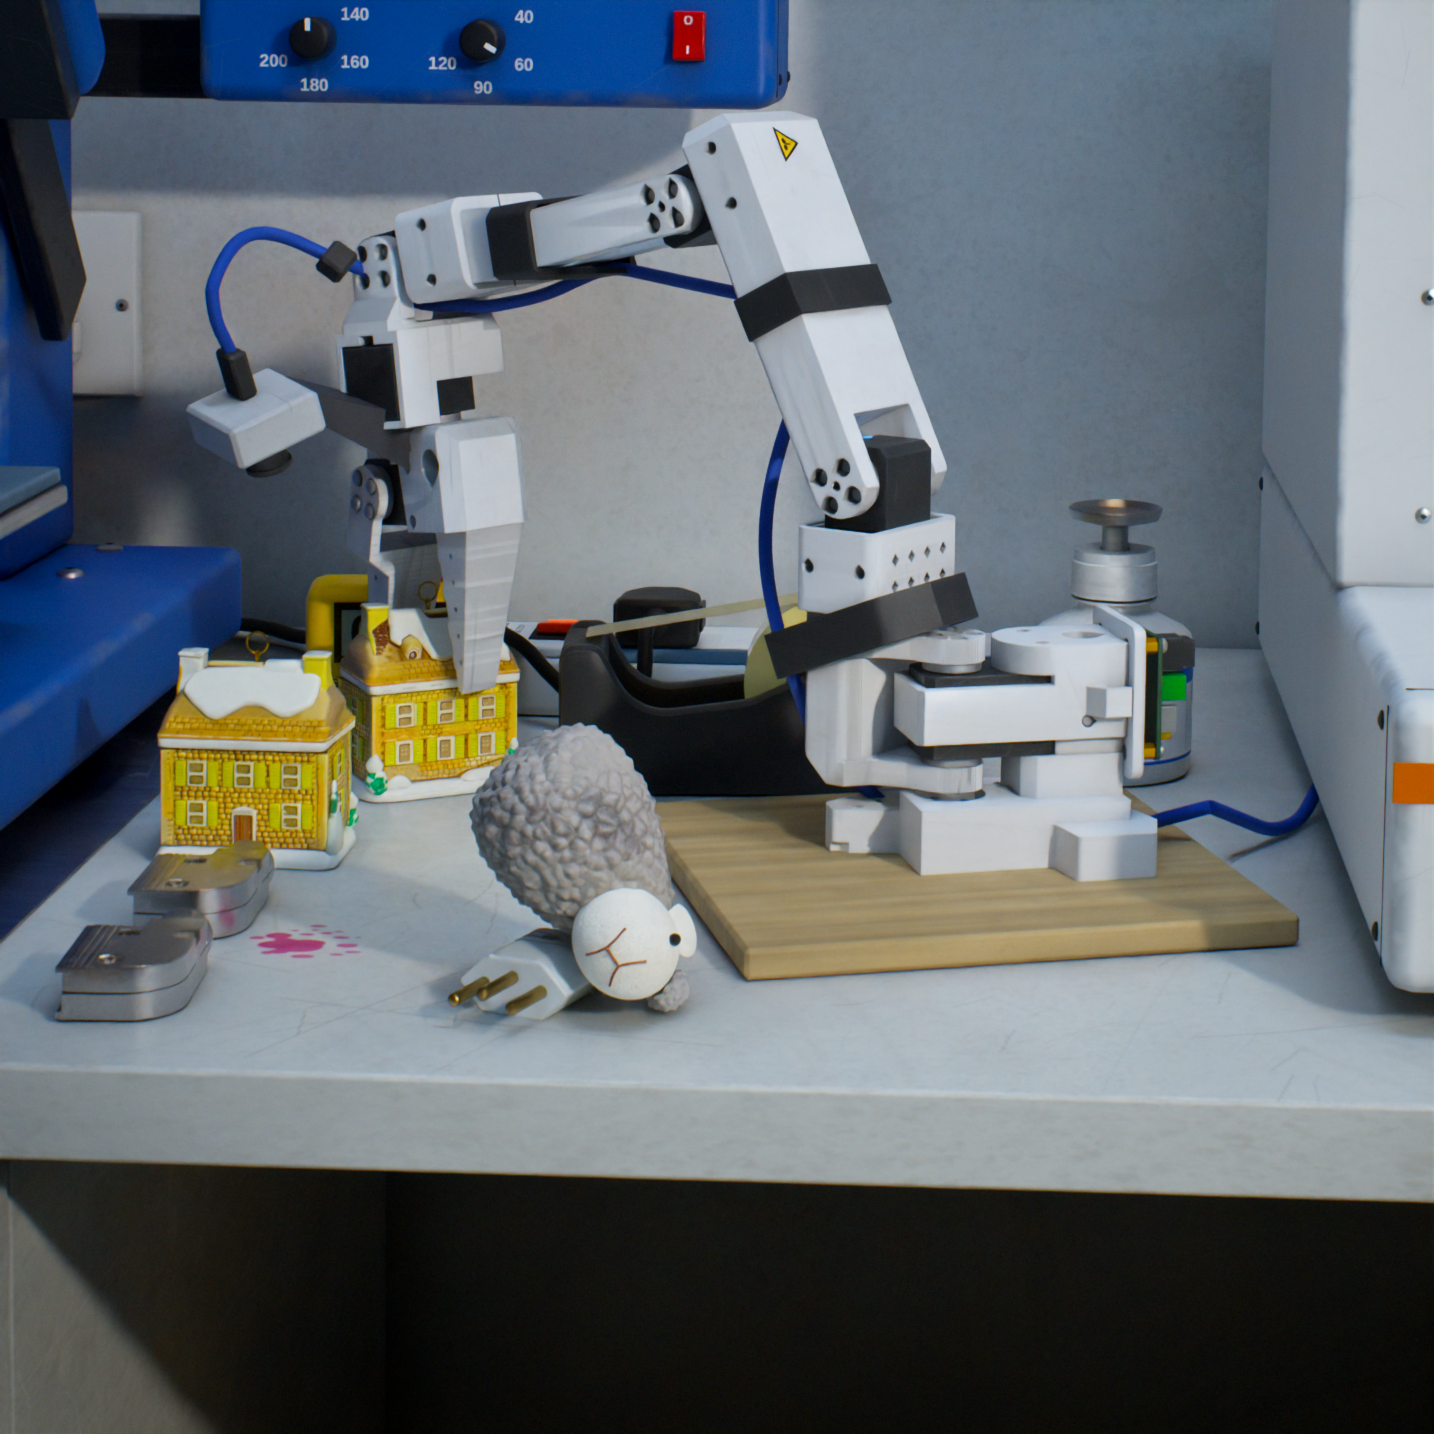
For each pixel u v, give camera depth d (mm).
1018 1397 1538
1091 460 1500
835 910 1028
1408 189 1100
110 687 1226
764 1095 894
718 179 1099
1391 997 981
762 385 1504
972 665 1082
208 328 1513
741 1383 1543
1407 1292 1526
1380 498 1109
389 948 1016
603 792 948
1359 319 1104
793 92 1492
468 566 1180
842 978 992
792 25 1489
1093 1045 933
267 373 1172
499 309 1205
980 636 1085
